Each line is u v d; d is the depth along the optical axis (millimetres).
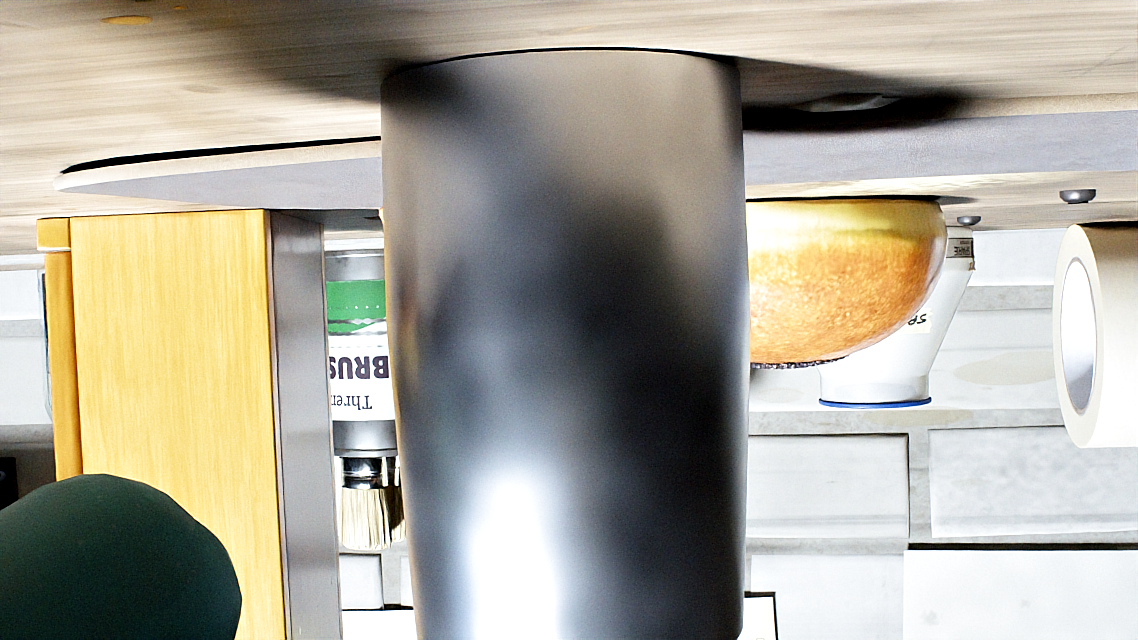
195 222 262
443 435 94
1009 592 745
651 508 92
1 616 78
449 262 93
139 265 262
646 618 93
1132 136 150
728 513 98
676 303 92
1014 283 741
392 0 72
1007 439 744
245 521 265
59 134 125
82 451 263
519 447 91
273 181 173
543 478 91
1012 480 744
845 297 298
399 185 97
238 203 216
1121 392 577
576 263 90
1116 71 108
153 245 262
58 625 80
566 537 91
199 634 87
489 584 93
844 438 760
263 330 263
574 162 90
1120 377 574
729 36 87
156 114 115
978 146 158
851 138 144
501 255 91
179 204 240
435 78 93
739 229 98
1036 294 740
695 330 93
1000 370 744
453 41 86
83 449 263
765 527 771
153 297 262
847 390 608
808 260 294
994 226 629
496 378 91
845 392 609
